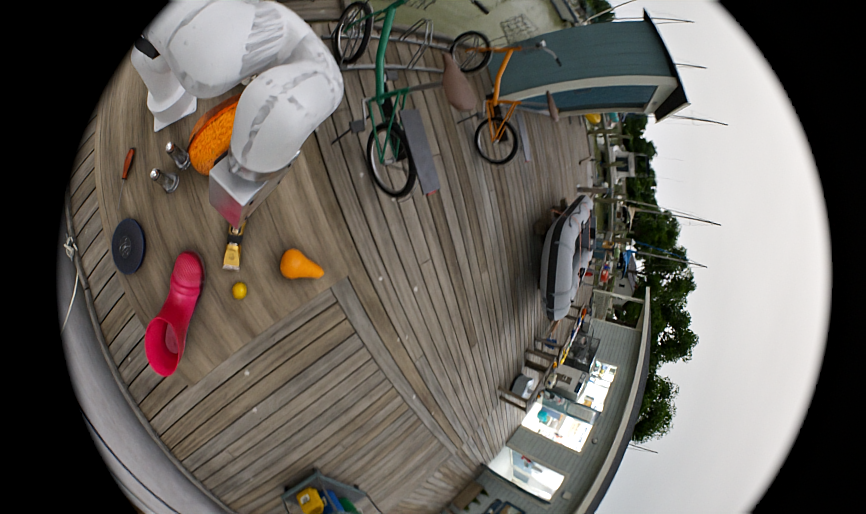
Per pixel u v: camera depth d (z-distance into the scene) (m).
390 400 1.885
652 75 0.823
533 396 3.156
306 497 1.016
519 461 5.974
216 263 0.332
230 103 0.202
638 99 1.533
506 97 2.049
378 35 1.021
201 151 0.202
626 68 0.974
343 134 1.107
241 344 0.392
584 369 6.449
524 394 3.815
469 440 3.311
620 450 4.127
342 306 1.442
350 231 1.394
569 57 1.289
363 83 1.147
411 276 1.825
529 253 3.317
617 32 0.741
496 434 4.247
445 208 1.946
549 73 1.557
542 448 4.693
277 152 0.131
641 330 6.683
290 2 0.436
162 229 0.206
